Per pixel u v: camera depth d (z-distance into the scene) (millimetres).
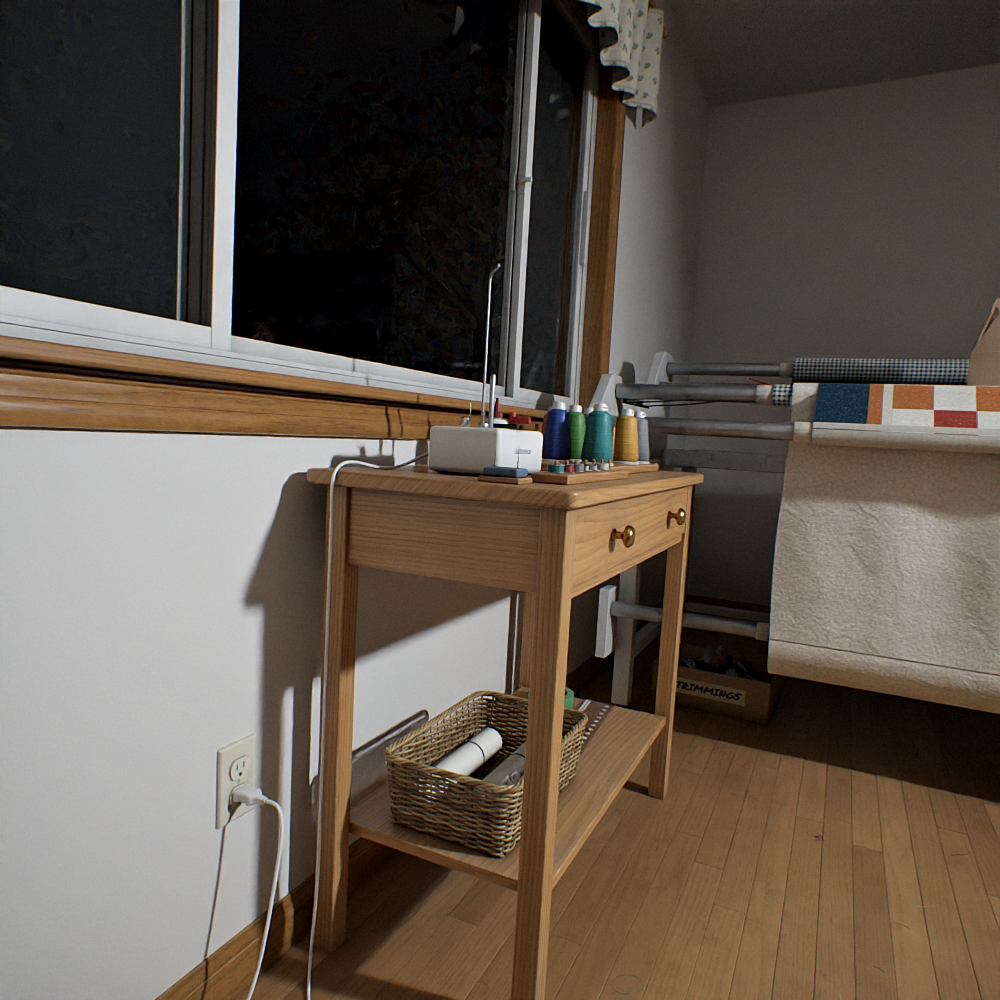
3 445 700
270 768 1085
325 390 1057
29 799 754
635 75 2170
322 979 1082
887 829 1609
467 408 1454
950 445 1550
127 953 882
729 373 2382
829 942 1228
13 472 711
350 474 1028
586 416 1567
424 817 1121
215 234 984
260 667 1048
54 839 783
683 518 1446
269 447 1027
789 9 2663
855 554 1728
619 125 2256
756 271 3409
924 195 3102
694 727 2135
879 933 1259
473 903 1277
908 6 2620
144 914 899
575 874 1380
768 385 1803
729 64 3062
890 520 1685
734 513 3513
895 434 1590
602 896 1317
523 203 1856
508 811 1060
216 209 982
